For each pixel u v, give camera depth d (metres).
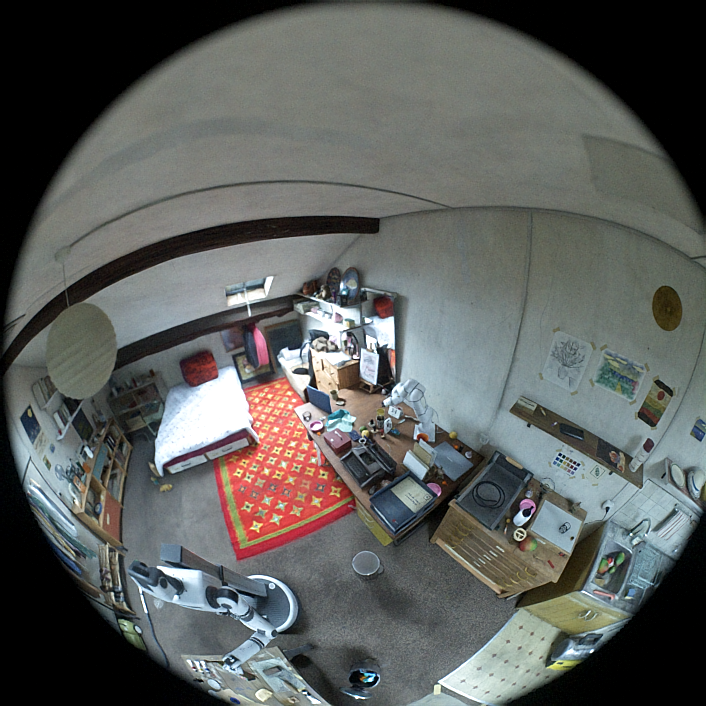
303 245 1.848
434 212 1.271
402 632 0.806
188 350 3.254
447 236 1.278
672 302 0.270
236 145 0.287
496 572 0.913
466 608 0.908
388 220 1.640
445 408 1.809
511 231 0.926
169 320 2.124
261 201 0.811
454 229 1.214
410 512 1.130
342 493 2.079
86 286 0.548
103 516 0.772
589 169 0.211
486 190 0.696
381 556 1.466
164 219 0.558
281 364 4.162
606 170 0.161
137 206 0.320
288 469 2.340
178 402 2.802
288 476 2.251
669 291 0.274
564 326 0.863
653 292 0.368
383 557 1.457
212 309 2.549
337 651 0.644
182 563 0.445
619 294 0.548
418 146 0.405
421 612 0.957
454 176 0.606
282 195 0.791
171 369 3.128
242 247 1.459
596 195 0.318
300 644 0.666
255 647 0.293
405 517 1.103
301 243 1.794
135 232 0.505
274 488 2.091
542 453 1.118
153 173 0.221
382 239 1.781
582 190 0.344
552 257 0.797
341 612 0.990
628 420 0.592
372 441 1.810
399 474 1.502
